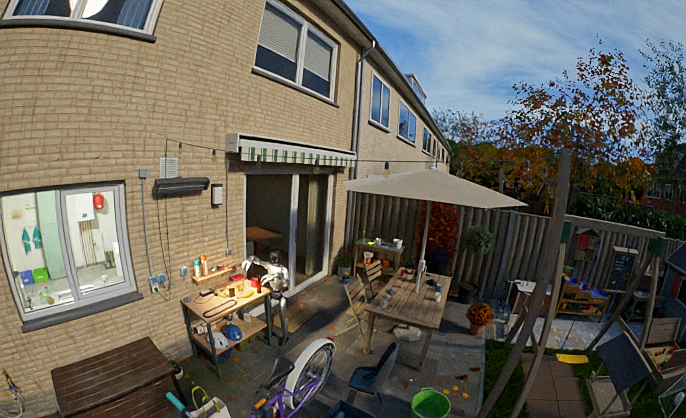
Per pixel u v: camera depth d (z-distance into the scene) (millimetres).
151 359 1618
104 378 1149
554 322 3168
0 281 565
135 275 1886
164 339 2146
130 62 1516
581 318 3037
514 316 3624
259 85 2993
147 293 1998
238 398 2003
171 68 1910
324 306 4157
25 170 843
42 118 909
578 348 2292
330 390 2306
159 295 2127
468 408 1892
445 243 4797
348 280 5085
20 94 641
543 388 1831
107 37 1221
